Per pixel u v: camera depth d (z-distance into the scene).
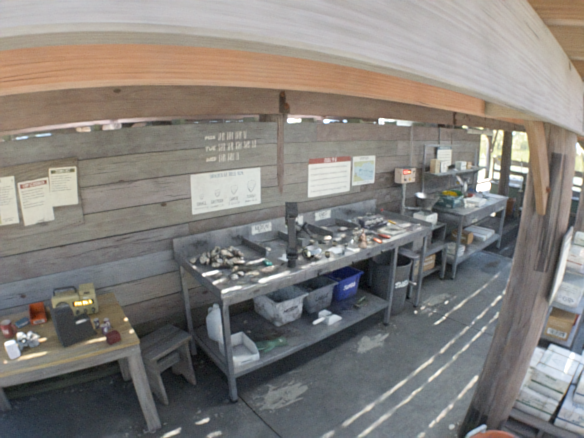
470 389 2.366
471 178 5.685
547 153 1.357
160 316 2.653
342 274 3.601
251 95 2.744
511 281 1.616
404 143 4.211
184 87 2.382
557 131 1.300
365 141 3.750
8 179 1.738
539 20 0.620
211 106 2.552
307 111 3.132
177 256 2.550
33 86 0.323
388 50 0.297
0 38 0.123
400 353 2.915
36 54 0.313
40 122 1.794
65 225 2.053
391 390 2.455
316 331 2.827
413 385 2.491
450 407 2.206
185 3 0.179
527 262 1.508
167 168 2.474
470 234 4.948
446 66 0.366
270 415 2.220
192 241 2.666
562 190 1.359
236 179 2.862
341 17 0.255
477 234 5.168
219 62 0.472
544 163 1.254
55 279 2.065
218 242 2.815
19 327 1.699
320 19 0.243
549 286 1.470
